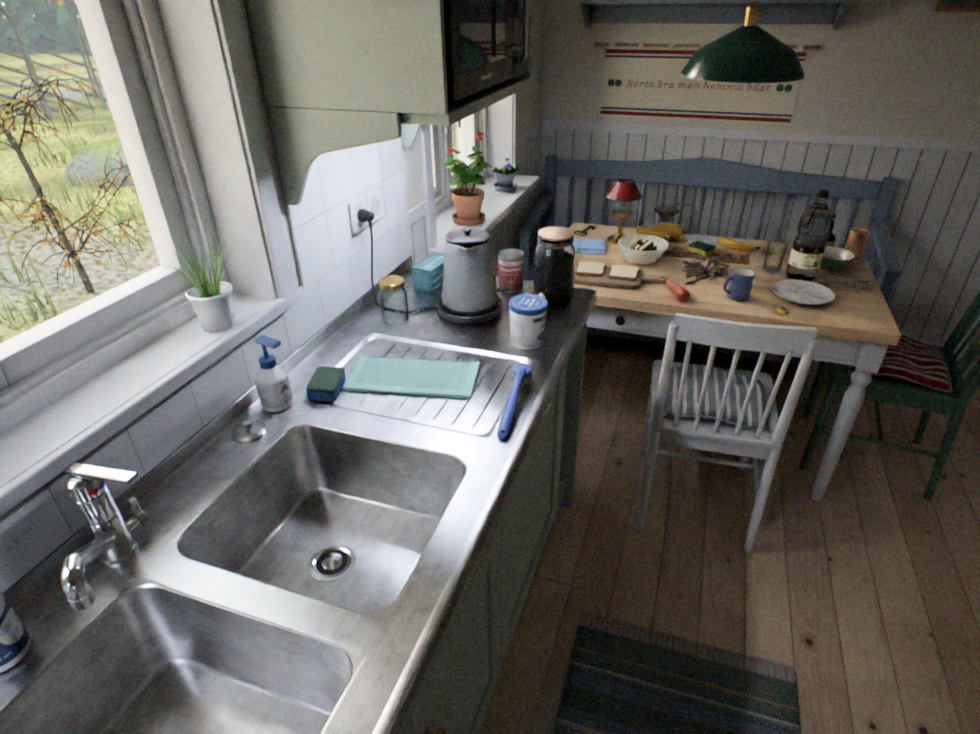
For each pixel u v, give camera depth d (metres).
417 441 1.225
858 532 2.183
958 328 2.313
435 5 1.034
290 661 0.908
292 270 1.419
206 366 1.181
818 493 2.289
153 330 1.219
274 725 0.924
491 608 1.367
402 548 1.213
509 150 2.843
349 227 1.603
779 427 1.861
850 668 1.750
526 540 1.681
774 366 3.136
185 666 1.006
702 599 1.954
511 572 1.556
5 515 0.868
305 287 1.462
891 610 1.910
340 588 1.134
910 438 2.628
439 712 1.129
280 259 1.353
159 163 1.204
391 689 0.792
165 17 1.113
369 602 1.107
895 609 1.913
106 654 0.910
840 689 1.699
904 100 2.689
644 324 2.177
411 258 1.979
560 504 2.312
